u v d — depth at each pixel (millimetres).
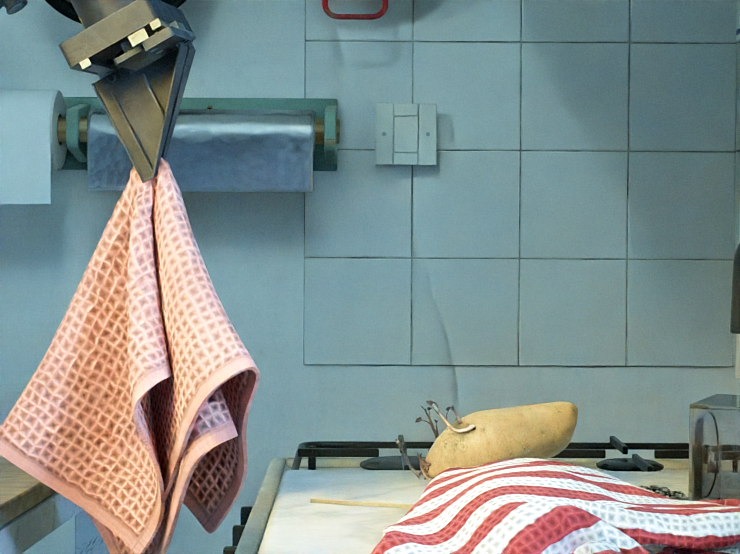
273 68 2121
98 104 2105
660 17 2116
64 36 2119
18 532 1140
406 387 2136
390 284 2125
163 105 1063
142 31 1018
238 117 2013
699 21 2116
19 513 1137
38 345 2131
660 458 1618
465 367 2135
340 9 2112
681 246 2126
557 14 2114
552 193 2123
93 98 2104
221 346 1001
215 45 2120
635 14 2115
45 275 2128
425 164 2092
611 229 2125
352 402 2136
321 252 2123
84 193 2125
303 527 958
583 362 2130
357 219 2122
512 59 2116
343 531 945
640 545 805
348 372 2135
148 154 1067
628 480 1147
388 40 2115
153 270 1049
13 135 1982
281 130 2005
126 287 1080
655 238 2125
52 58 2119
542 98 2118
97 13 1044
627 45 2117
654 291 2127
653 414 2139
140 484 1079
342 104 2117
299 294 2131
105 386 1081
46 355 1075
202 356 1002
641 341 2130
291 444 2138
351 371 2135
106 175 2003
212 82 2122
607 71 2118
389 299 2126
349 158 2119
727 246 2126
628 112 2121
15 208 2125
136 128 1066
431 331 2128
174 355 1024
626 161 2122
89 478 1082
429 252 2124
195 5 2118
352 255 2124
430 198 2122
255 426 2137
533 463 958
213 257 2129
